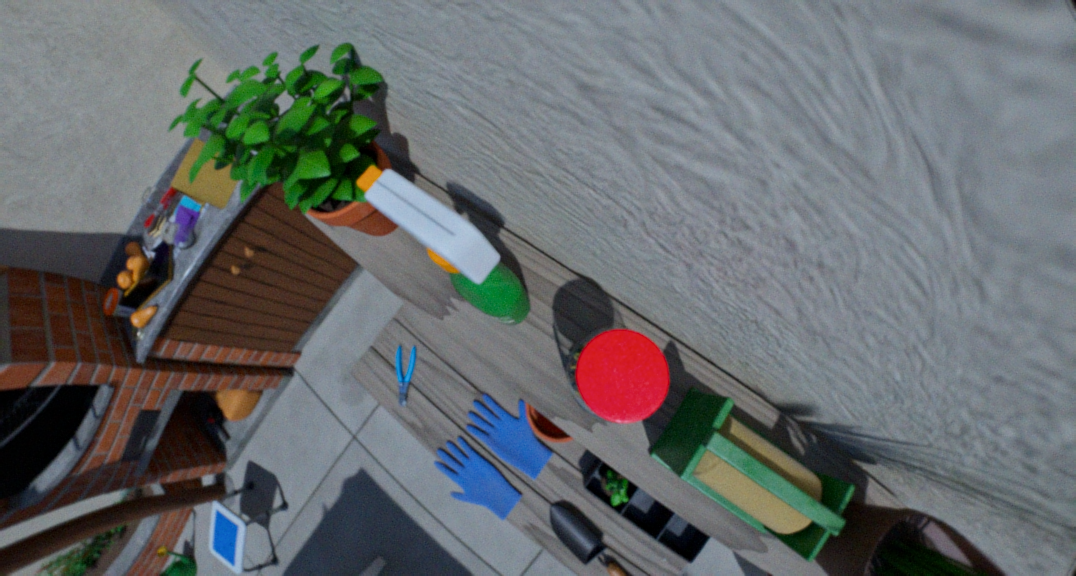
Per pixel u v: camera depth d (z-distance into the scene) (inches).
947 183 2.25
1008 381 3.16
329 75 13.29
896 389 5.71
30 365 22.10
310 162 9.19
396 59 8.52
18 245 27.04
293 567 54.79
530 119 7.30
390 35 7.54
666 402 12.79
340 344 67.96
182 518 57.85
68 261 31.66
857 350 6.00
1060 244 1.99
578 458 27.80
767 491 8.66
